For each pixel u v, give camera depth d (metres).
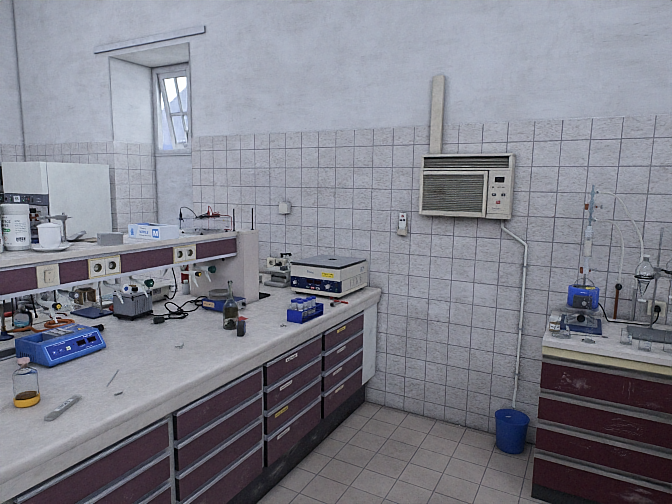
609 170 2.639
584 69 2.645
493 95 2.893
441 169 2.965
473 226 3.039
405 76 3.144
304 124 3.565
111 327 2.406
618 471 2.255
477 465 2.784
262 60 3.678
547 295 2.874
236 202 3.966
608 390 2.220
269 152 3.743
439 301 3.210
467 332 3.142
